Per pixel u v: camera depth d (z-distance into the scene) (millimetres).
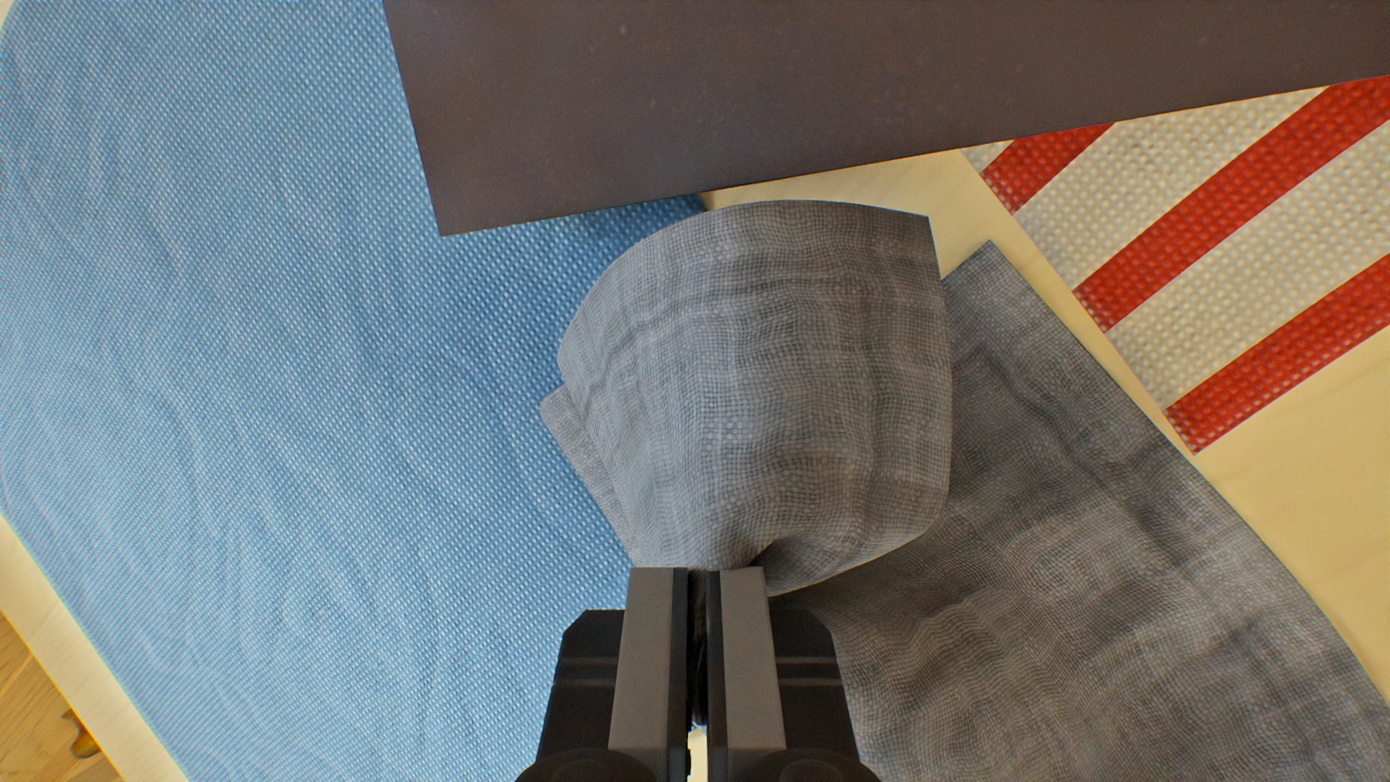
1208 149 149
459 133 183
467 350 220
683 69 161
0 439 308
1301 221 146
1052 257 162
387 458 240
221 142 234
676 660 107
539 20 170
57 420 294
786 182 179
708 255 140
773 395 129
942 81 145
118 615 308
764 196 182
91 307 272
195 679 301
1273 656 163
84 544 305
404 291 223
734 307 135
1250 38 127
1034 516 175
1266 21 126
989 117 143
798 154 157
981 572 173
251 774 302
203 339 256
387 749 271
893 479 132
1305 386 153
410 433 235
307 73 218
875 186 173
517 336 213
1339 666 160
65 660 331
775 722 97
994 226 166
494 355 218
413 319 225
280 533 265
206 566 283
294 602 270
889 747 142
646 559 159
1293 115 143
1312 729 160
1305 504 158
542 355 212
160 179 247
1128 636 169
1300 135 144
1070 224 160
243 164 233
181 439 272
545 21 169
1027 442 173
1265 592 162
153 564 293
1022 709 158
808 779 86
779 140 157
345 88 215
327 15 211
